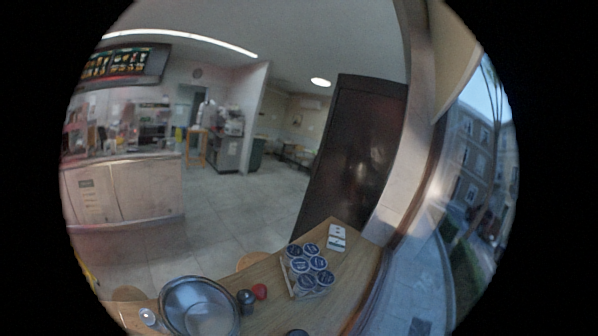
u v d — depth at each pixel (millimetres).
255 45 1928
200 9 707
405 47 691
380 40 979
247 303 252
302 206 1422
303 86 4241
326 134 1200
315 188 1313
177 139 4610
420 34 355
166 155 1133
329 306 371
